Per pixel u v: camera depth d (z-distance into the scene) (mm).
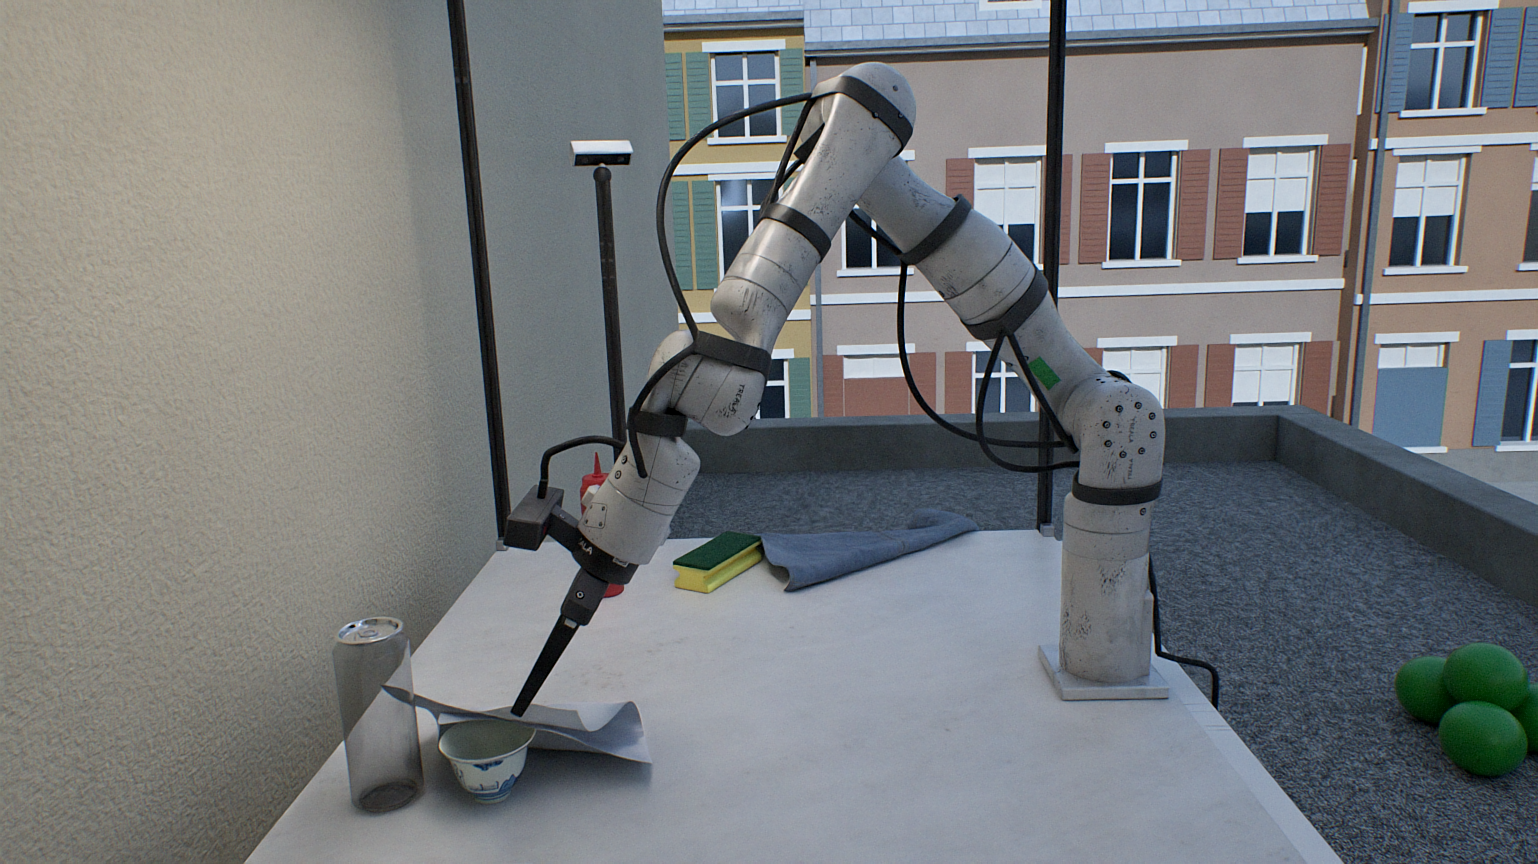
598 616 1428
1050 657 1226
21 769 821
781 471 5045
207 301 1086
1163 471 4830
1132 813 947
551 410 2521
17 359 826
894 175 1081
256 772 1159
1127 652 1155
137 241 976
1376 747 2467
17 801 817
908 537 1646
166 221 1021
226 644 1105
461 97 1573
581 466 2838
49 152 867
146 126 995
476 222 1612
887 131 993
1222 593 3398
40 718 842
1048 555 1605
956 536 1705
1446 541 3656
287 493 1240
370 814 985
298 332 1277
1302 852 892
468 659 1308
